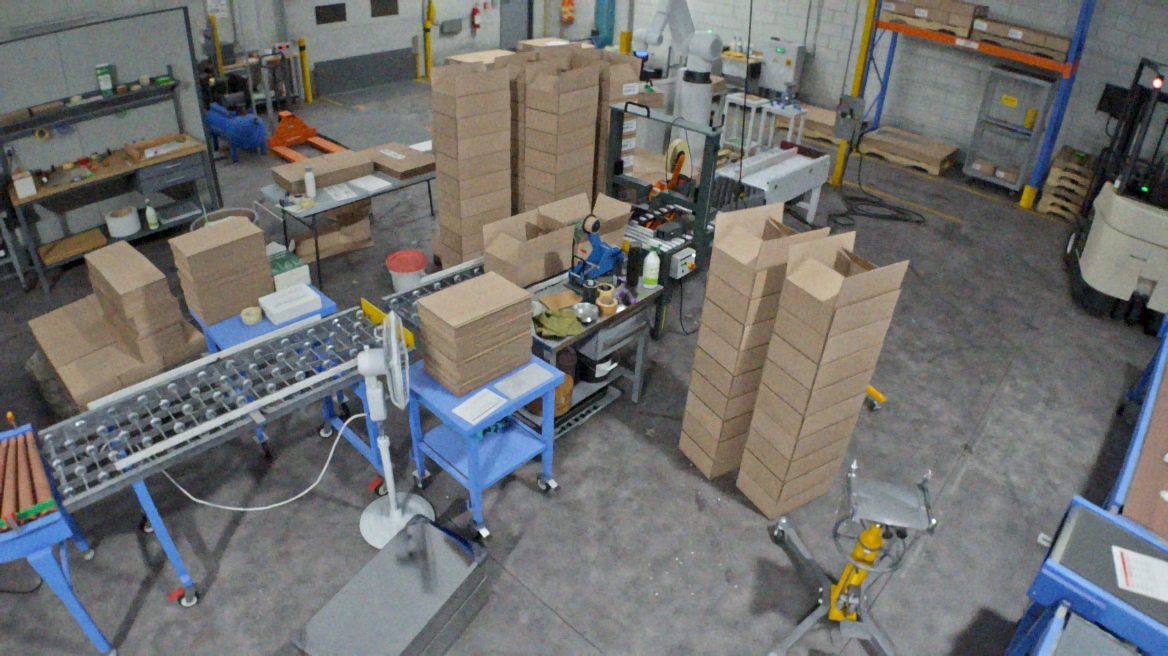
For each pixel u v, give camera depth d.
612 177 4.960
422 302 2.953
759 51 10.853
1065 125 8.009
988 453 3.931
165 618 2.759
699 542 3.337
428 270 5.696
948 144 9.239
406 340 3.384
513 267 3.838
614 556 3.249
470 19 12.610
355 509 3.427
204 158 5.801
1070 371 4.736
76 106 5.091
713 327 3.374
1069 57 6.834
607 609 2.987
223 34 9.372
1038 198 8.246
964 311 5.469
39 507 2.139
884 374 4.636
